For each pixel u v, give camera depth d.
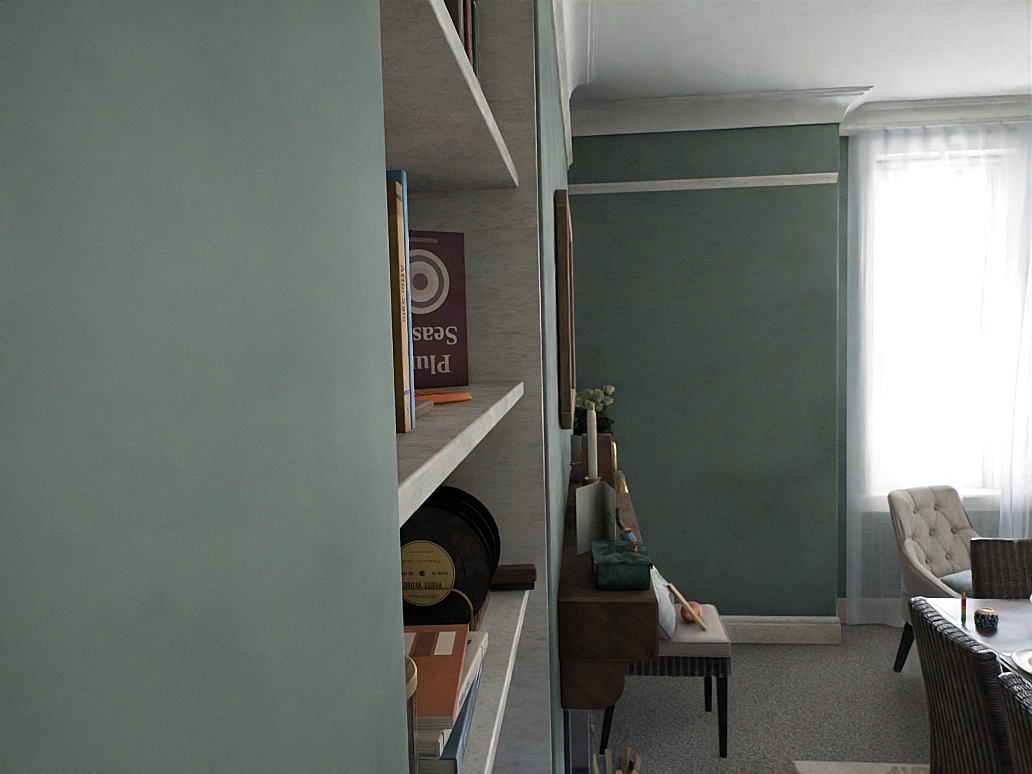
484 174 1.044
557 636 1.382
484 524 1.023
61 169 0.086
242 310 0.131
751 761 2.975
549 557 1.212
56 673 0.084
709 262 3.969
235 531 0.127
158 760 0.103
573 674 1.448
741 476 4.038
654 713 3.364
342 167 0.188
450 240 1.069
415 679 0.563
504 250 1.161
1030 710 1.633
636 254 4.001
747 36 3.018
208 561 0.118
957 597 3.284
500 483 1.189
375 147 0.219
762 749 3.056
